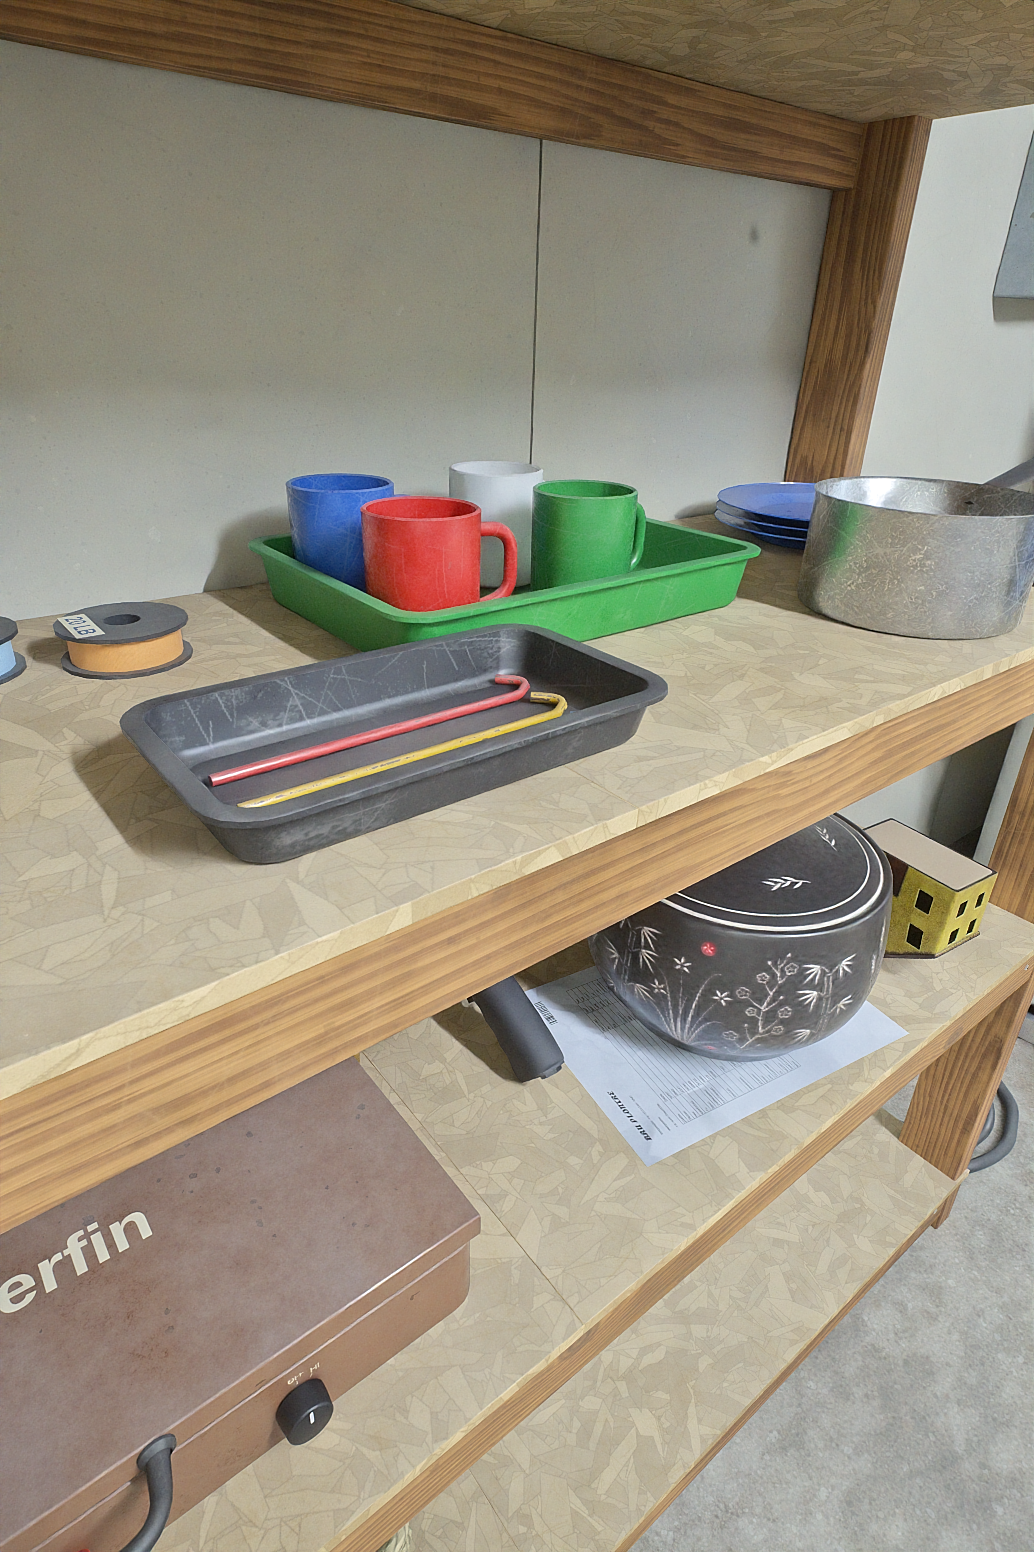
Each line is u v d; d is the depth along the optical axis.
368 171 0.704
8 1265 0.559
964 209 1.204
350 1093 0.687
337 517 0.641
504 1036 0.812
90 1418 0.484
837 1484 1.023
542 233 0.820
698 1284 1.116
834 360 1.080
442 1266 0.591
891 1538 0.980
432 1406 0.580
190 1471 0.505
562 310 0.865
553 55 0.730
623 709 0.457
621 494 0.694
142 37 0.559
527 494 0.733
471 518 0.572
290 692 0.487
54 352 0.619
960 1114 1.223
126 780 0.444
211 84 0.618
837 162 0.977
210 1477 0.519
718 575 0.709
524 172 0.786
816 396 1.111
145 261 0.633
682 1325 1.070
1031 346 1.454
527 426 0.891
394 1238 0.580
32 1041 0.285
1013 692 0.698
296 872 0.375
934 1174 1.270
